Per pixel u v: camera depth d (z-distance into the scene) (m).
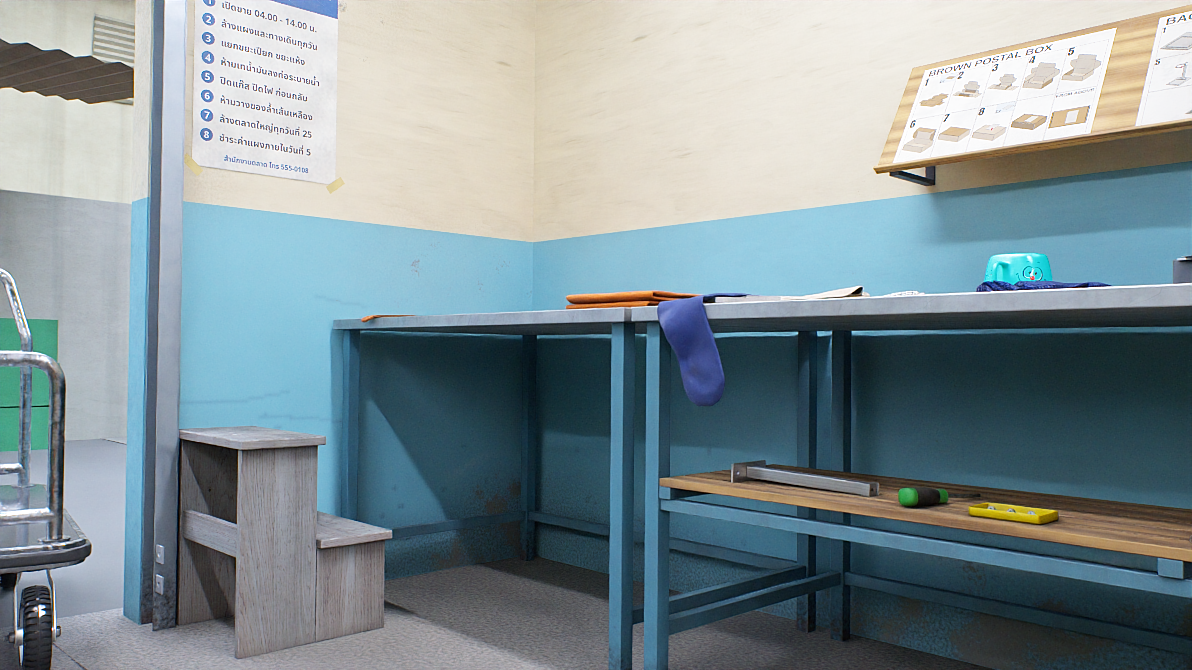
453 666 2.123
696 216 2.806
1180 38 1.843
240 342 2.614
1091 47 1.974
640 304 2.052
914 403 2.295
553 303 3.261
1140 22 1.930
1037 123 1.949
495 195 3.234
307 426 2.749
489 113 3.219
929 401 2.268
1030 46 2.089
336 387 2.814
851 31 2.443
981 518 1.432
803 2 2.551
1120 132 1.796
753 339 2.646
